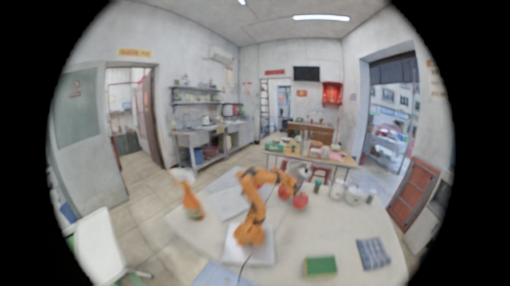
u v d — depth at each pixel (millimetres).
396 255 138
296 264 260
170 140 2021
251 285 348
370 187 1532
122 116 2844
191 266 677
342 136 2612
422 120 532
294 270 243
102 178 878
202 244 328
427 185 392
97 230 190
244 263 256
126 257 515
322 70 2433
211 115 2888
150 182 1766
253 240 296
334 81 2274
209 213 472
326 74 2422
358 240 273
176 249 798
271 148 1226
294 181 378
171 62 1621
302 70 2560
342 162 943
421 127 563
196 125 2517
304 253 292
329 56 2203
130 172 1995
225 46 2683
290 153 1173
